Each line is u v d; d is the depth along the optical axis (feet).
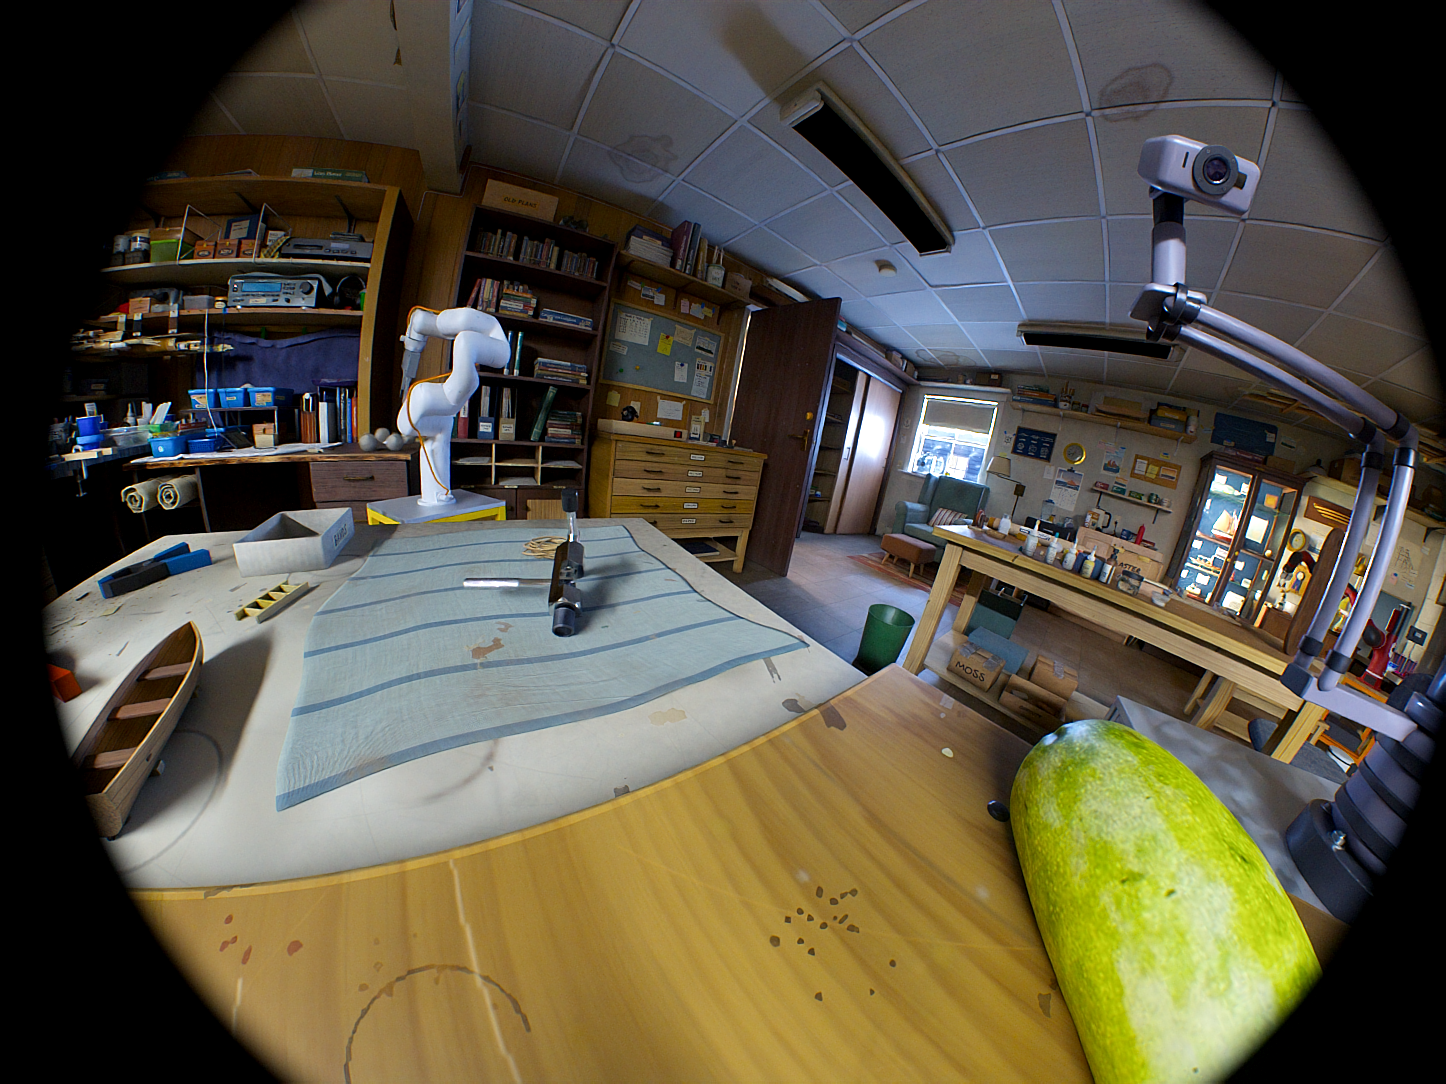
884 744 0.432
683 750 0.448
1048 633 7.531
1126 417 7.456
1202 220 1.840
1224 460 5.076
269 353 2.578
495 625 0.606
